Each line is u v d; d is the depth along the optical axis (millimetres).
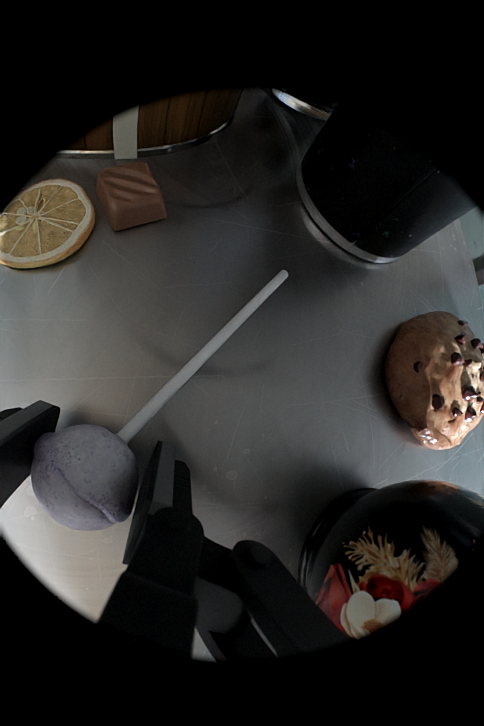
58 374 96
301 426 124
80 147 106
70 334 100
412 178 98
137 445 101
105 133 101
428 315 150
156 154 125
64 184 104
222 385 116
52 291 100
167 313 114
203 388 113
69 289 103
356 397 137
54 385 95
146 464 101
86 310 103
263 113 159
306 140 166
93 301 105
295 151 159
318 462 124
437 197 102
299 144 162
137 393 104
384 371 143
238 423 115
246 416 117
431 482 90
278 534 112
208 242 126
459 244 206
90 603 84
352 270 153
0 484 53
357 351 143
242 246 132
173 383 93
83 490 62
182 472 84
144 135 111
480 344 140
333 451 127
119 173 104
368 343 146
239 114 152
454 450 156
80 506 61
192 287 119
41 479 61
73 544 87
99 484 65
